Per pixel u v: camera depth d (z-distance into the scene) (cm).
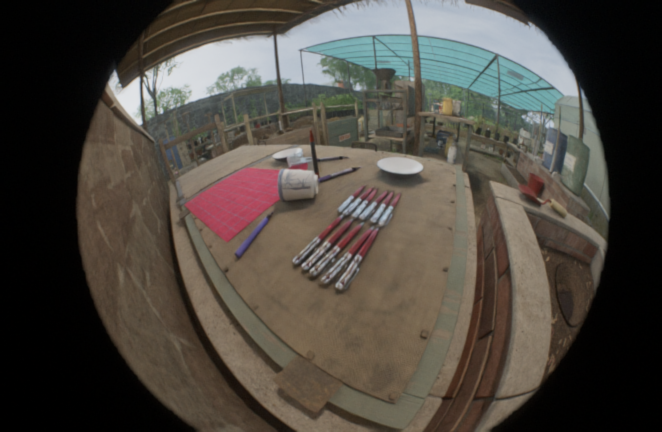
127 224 15.9
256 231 30.1
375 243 26.9
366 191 39.4
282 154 72.7
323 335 15.2
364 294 19.6
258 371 12.2
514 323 11.8
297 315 17.4
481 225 53.5
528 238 23.6
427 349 12.5
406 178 45.9
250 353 14.2
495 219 39.0
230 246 28.0
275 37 179.2
